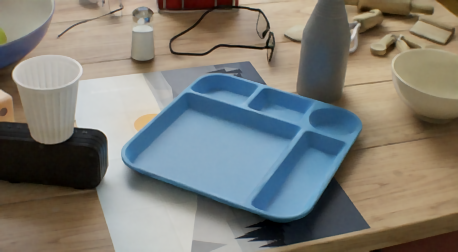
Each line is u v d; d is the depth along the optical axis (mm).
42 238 819
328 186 932
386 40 1269
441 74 1130
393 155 998
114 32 1258
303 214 851
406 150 1010
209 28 1290
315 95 1093
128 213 866
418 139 1038
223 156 969
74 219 850
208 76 1107
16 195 879
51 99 812
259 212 850
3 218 842
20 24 1179
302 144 987
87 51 1196
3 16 1198
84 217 855
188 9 1343
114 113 1044
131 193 897
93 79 1120
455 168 980
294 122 1013
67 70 865
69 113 843
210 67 1172
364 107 1099
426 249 1961
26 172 885
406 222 880
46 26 1073
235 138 1006
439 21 1334
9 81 1103
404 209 901
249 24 1313
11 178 892
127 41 1232
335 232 859
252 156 973
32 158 873
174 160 955
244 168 950
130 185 910
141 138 969
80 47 1206
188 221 861
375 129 1050
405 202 913
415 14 1402
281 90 1084
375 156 994
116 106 1060
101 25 1278
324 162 972
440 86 1127
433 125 1069
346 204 904
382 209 899
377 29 1332
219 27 1296
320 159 977
